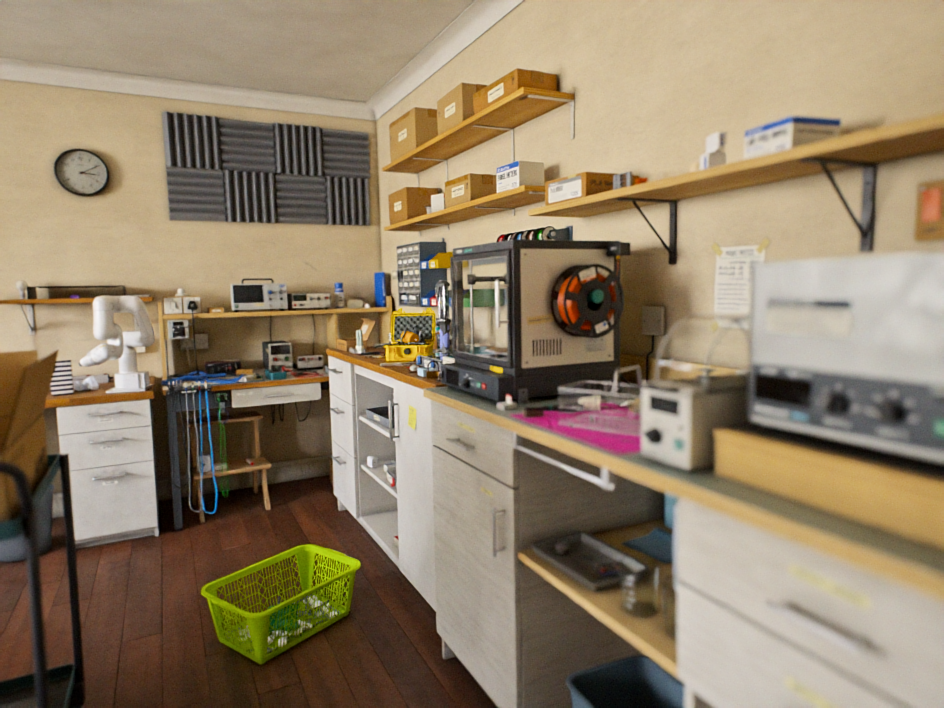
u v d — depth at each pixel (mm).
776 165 1303
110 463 3064
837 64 1376
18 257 3364
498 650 1675
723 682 986
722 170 1384
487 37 2740
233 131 3727
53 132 3390
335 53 3188
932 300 779
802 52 1446
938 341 776
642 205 1902
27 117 3338
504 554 1611
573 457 1620
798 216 1475
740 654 952
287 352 3722
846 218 1375
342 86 3699
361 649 2149
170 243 3667
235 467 3496
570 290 1669
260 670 2048
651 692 1548
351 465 3108
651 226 1784
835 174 1392
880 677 767
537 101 2218
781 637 892
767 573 899
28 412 1407
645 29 1883
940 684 709
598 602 1309
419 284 3303
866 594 774
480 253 1799
